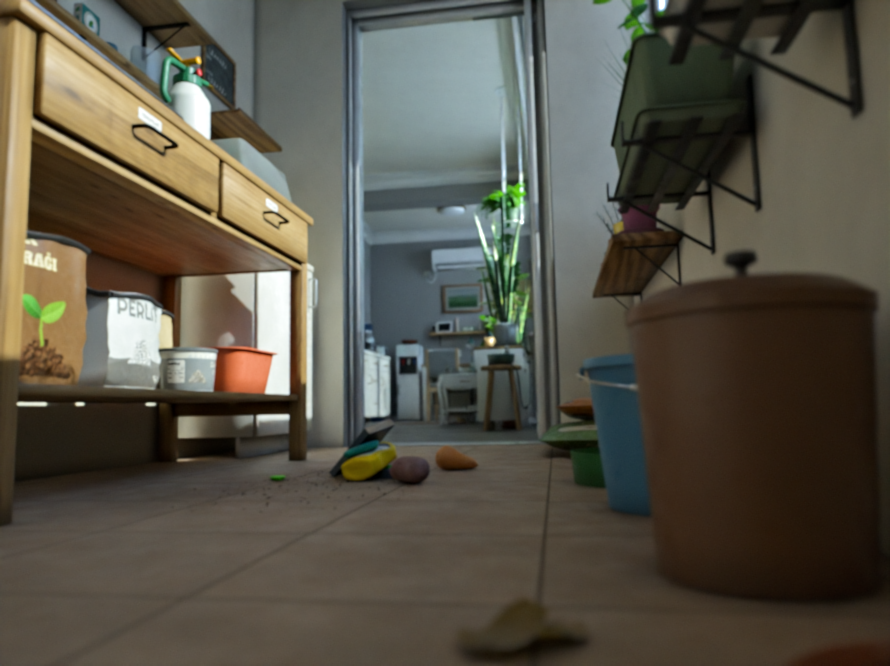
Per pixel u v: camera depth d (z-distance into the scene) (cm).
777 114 105.8
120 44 234.7
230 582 69.5
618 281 246.9
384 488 149.0
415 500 128.5
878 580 61.6
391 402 959.0
